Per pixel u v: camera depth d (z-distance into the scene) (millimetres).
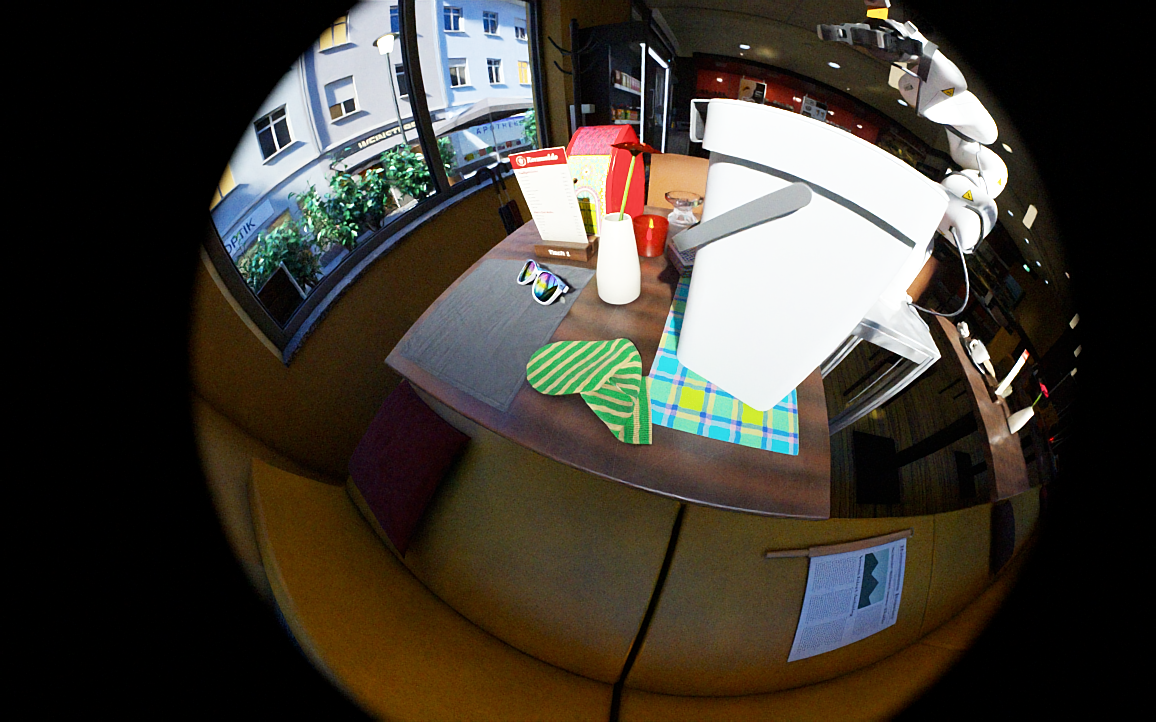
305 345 326
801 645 188
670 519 410
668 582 332
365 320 573
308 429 333
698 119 140
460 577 294
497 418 243
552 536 382
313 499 182
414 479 346
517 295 370
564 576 333
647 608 301
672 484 208
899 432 884
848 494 744
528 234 519
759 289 155
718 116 87
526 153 259
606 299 345
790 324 155
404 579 230
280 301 273
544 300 339
